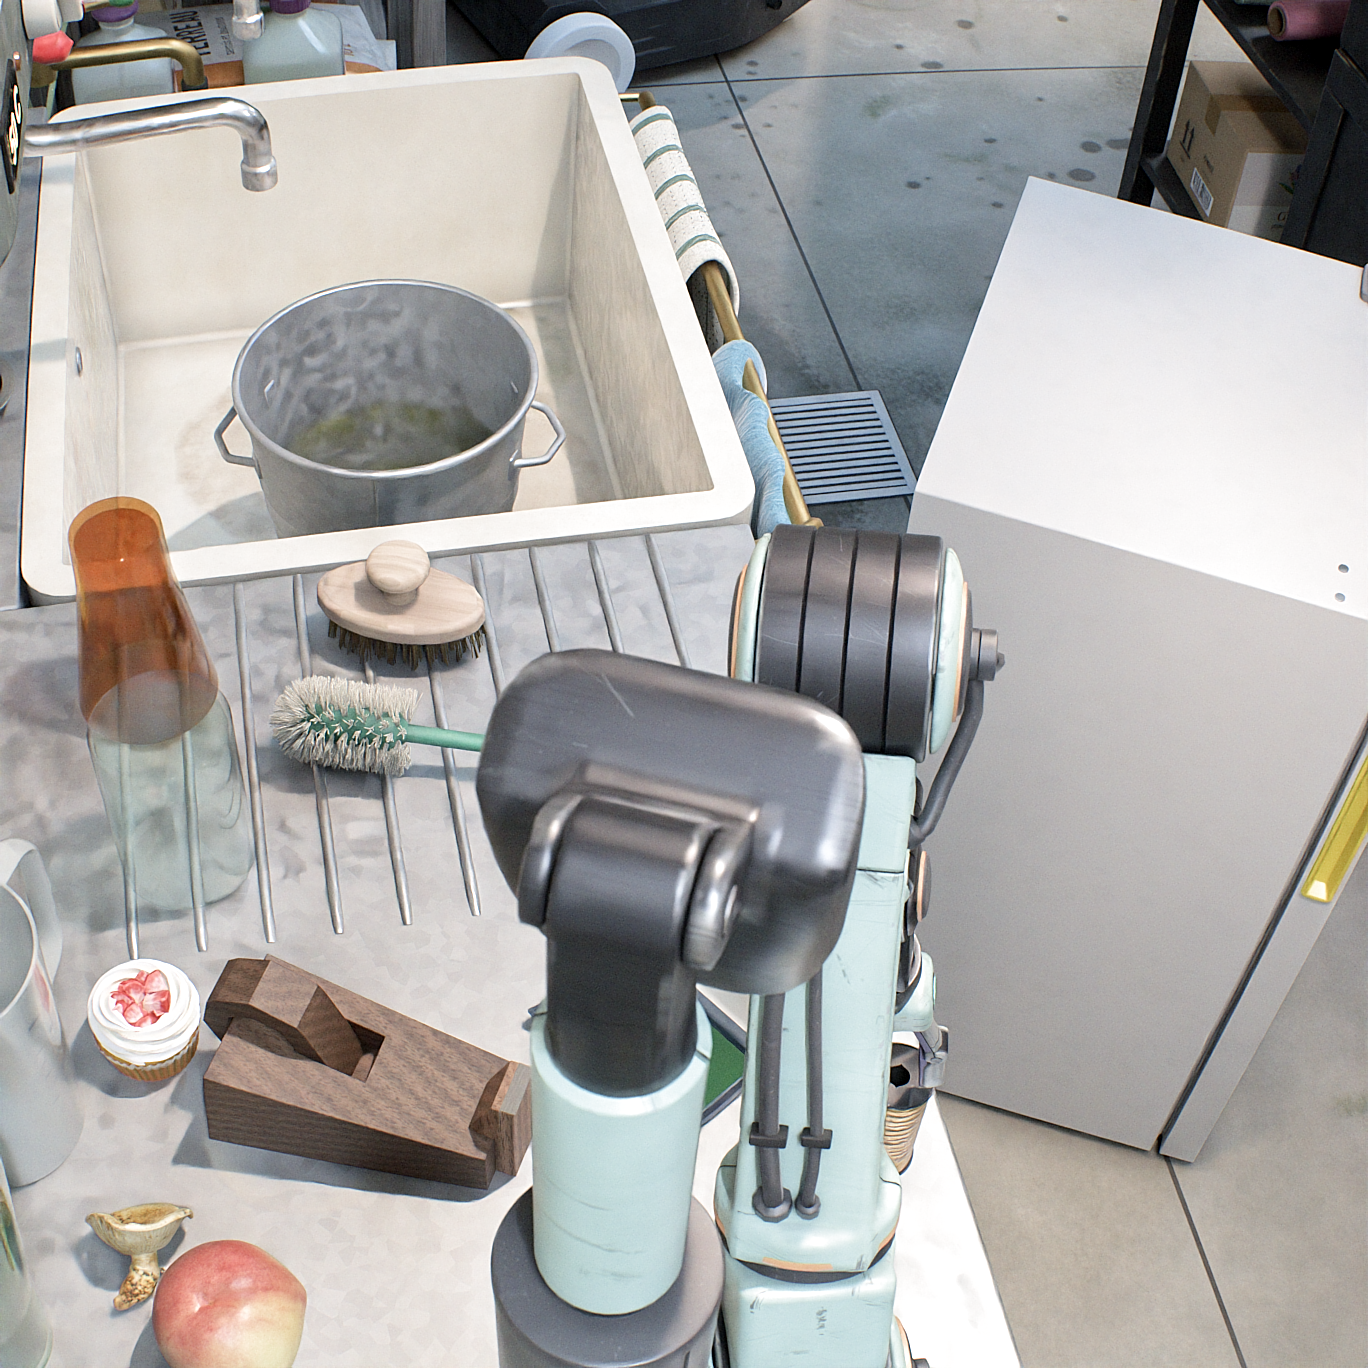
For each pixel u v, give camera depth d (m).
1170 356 1.669
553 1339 0.416
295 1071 1.044
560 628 1.354
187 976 1.152
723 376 1.624
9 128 0.772
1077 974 1.912
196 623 1.338
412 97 1.805
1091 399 1.622
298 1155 1.077
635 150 1.738
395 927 1.186
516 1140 1.053
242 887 1.197
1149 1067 1.988
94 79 2.296
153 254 1.867
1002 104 3.505
